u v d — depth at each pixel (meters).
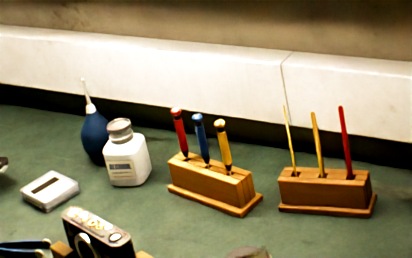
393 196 1.209
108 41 1.463
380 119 1.205
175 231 1.227
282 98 1.286
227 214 1.242
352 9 1.212
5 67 1.622
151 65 1.407
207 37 1.381
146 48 1.405
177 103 1.412
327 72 1.221
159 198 1.313
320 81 1.234
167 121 1.514
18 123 1.640
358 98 1.211
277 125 1.379
